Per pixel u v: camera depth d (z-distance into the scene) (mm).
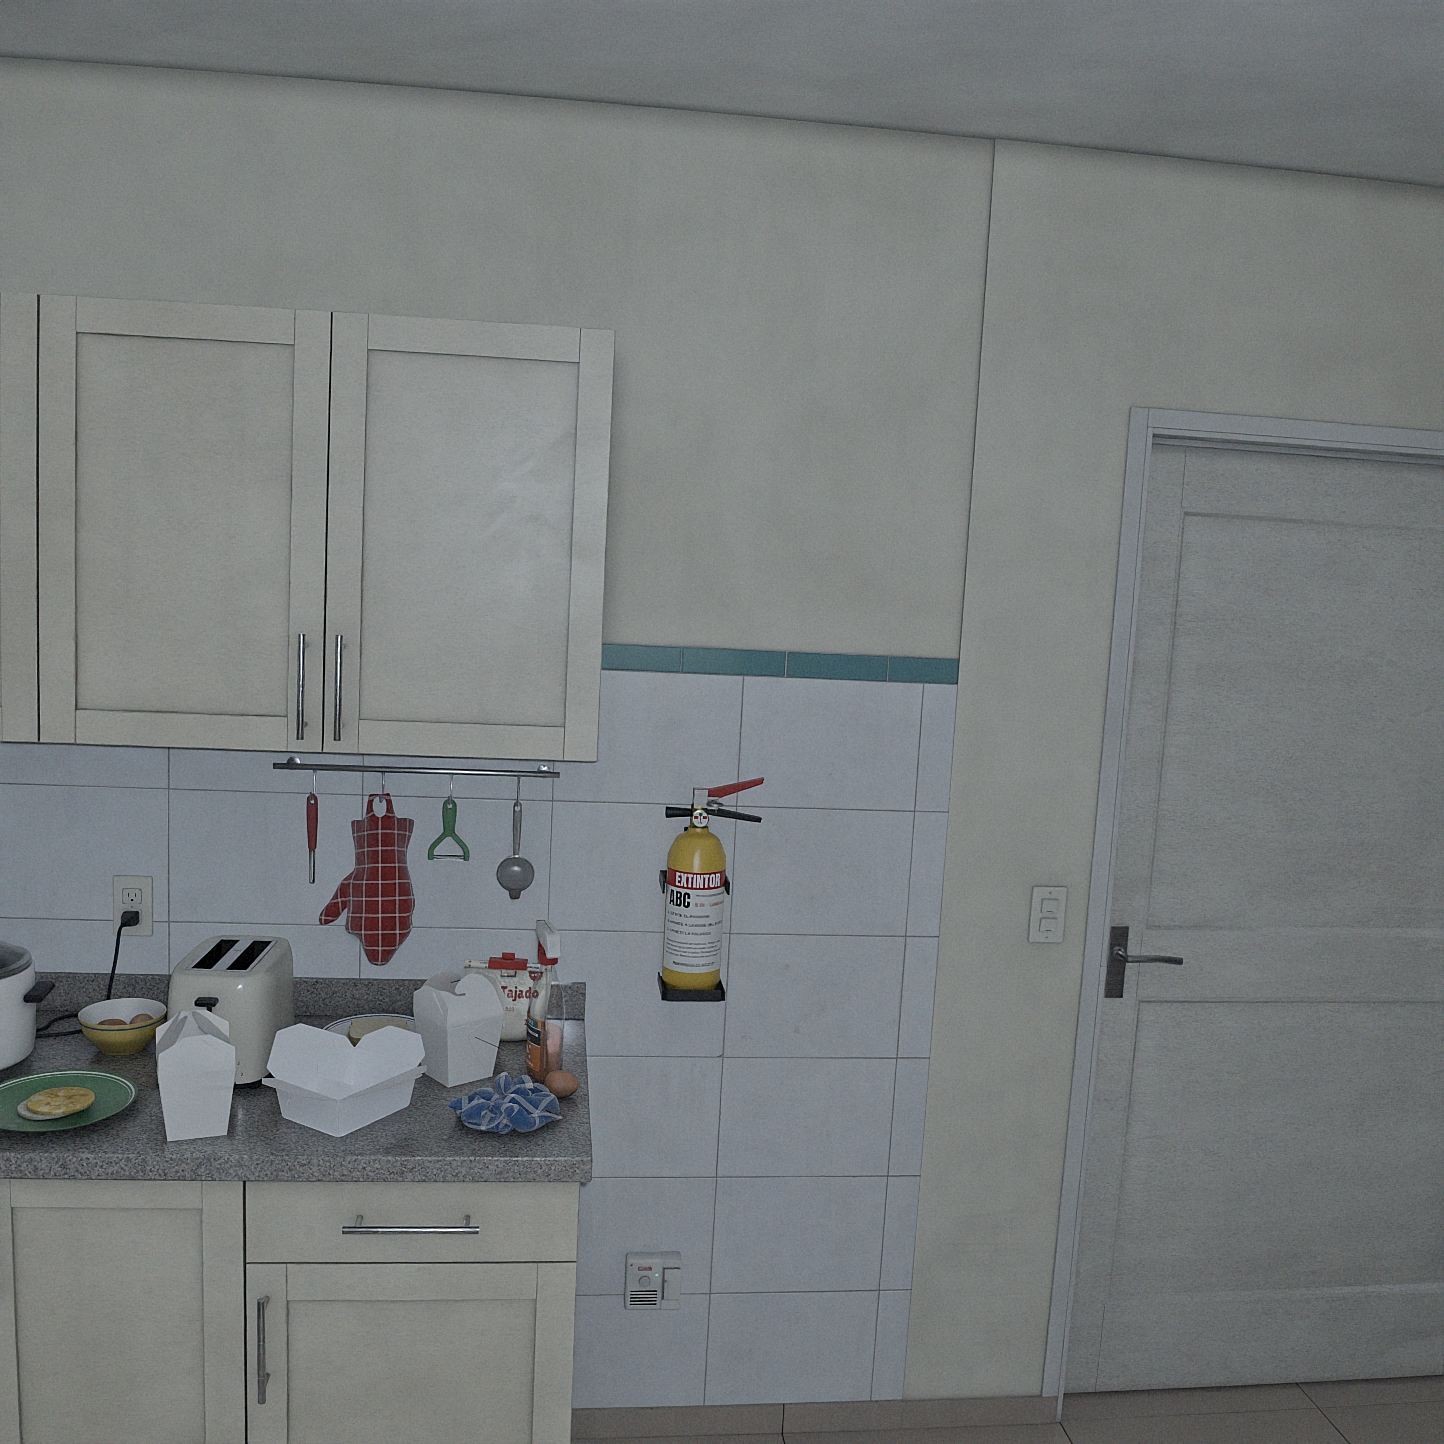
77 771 2454
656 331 2485
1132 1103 2893
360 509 2145
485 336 2134
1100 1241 2912
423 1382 2077
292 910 2533
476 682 2209
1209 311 2597
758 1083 2686
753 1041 2673
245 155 2361
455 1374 2082
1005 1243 2795
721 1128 2689
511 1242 2057
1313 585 2784
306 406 2115
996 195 2520
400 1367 2070
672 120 2440
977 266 2540
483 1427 2099
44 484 2082
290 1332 2042
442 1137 2053
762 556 2561
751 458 2535
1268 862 2851
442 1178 1989
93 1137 1978
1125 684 2666
